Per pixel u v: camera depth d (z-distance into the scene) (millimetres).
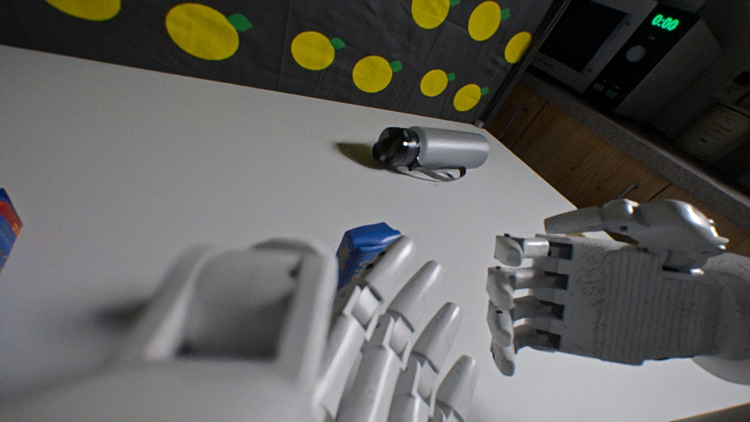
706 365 185
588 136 868
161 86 414
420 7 540
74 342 182
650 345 171
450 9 568
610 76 917
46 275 202
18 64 340
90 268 215
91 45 388
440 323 121
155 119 359
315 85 562
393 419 95
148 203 272
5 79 316
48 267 206
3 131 270
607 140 798
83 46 385
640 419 302
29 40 360
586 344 180
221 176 331
